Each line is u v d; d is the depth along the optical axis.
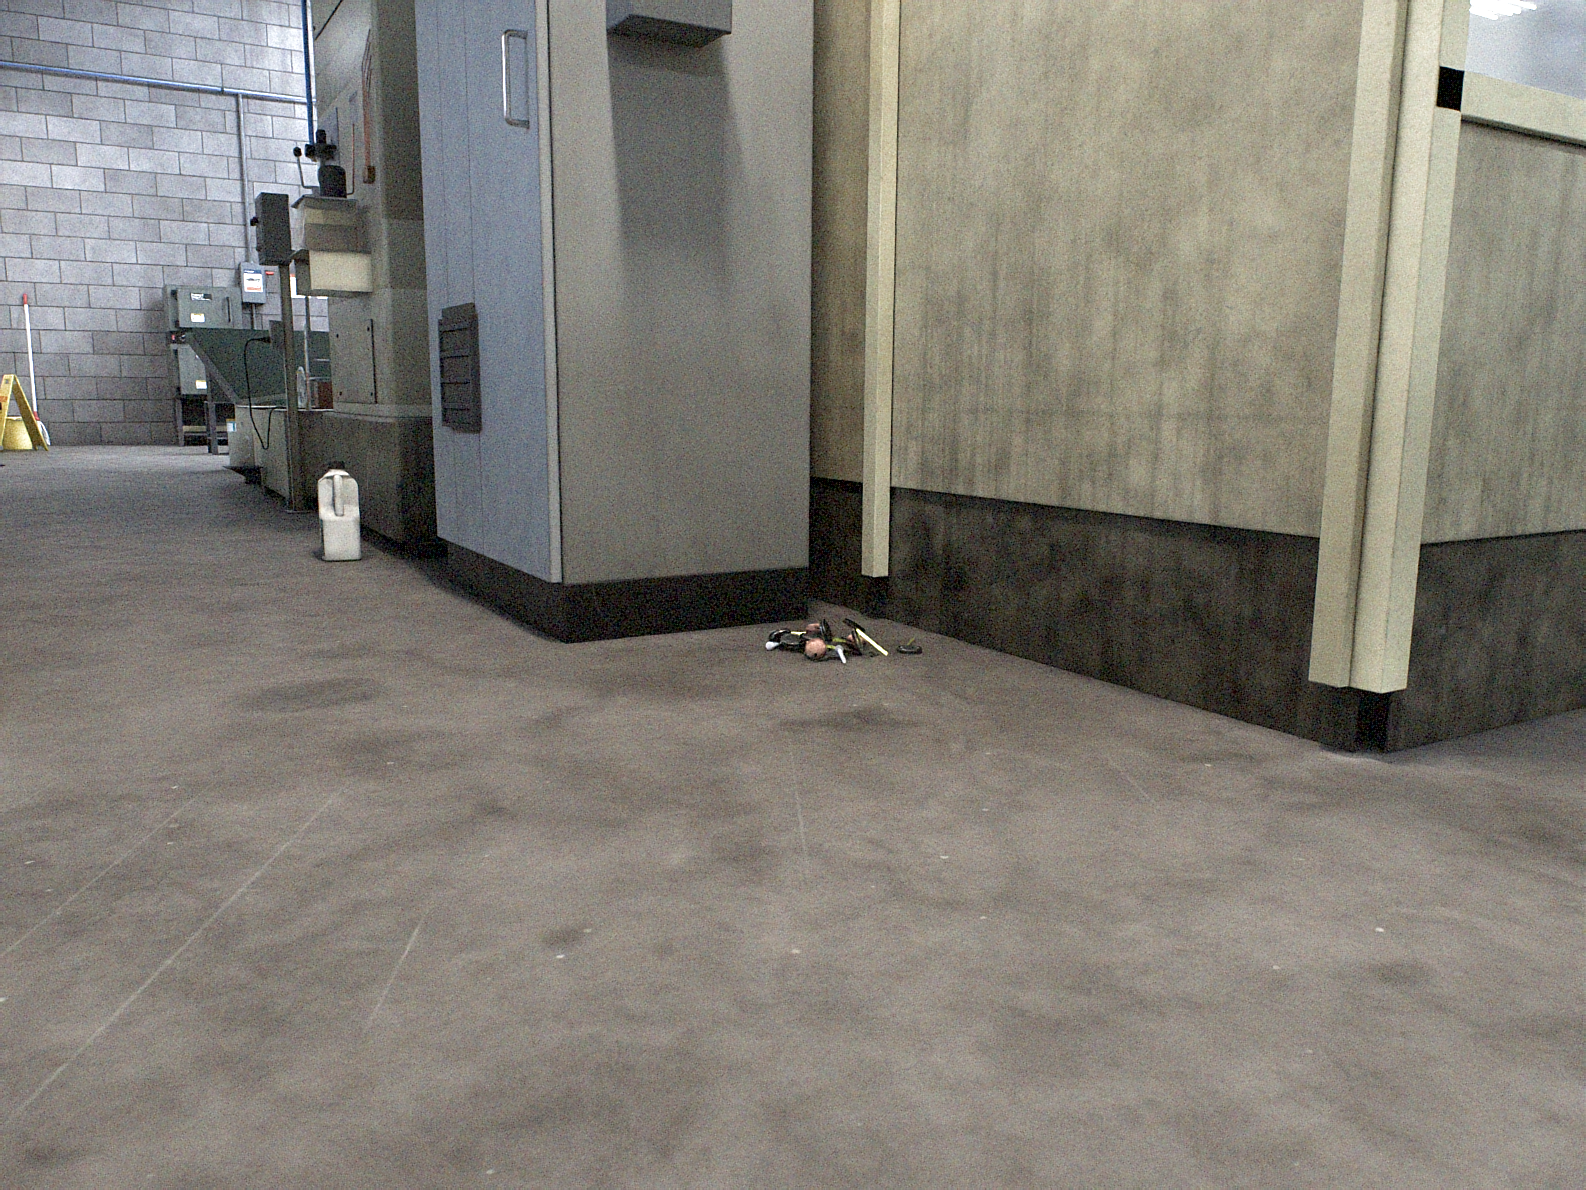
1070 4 2.052
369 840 1.343
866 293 2.581
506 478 2.567
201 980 1.021
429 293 3.000
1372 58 1.548
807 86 2.488
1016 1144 0.806
